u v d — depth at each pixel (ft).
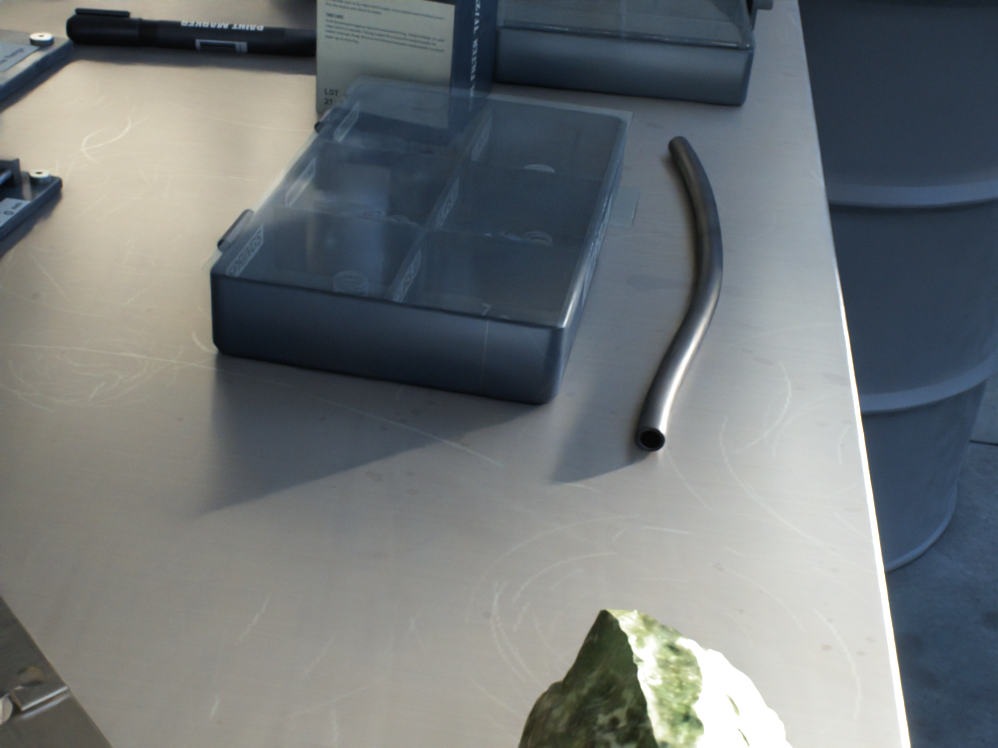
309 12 2.867
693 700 0.994
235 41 2.613
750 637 1.361
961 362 5.713
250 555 1.414
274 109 2.415
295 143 2.298
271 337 1.695
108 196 2.085
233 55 2.625
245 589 1.371
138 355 1.718
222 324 1.700
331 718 1.236
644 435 1.629
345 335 1.673
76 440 1.561
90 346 1.728
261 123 2.359
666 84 2.559
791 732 1.258
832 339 1.867
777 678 1.316
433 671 1.293
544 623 1.358
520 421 1.652
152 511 1.464
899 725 1.275
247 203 2.097
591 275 1.901
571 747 1.003
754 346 1.837
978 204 5.179
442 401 1.677
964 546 6.380
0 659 1.168
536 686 1.286
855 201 5.054
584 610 1.378
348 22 2.308
